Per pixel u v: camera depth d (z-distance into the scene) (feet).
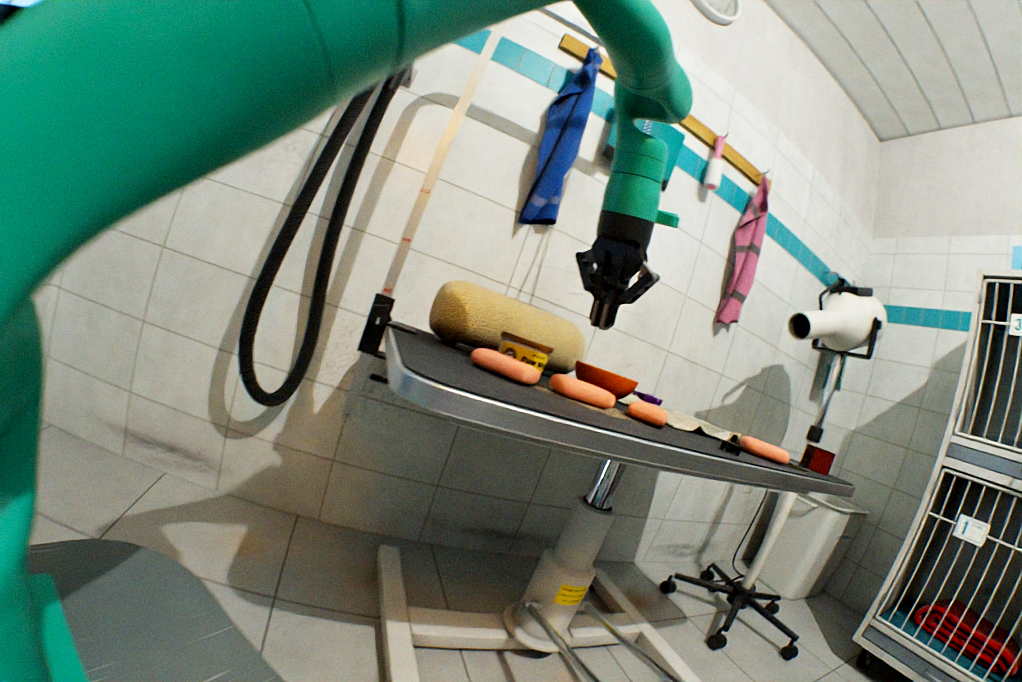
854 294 3.235
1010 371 2.891
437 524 3.591
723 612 3.560
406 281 3.239
